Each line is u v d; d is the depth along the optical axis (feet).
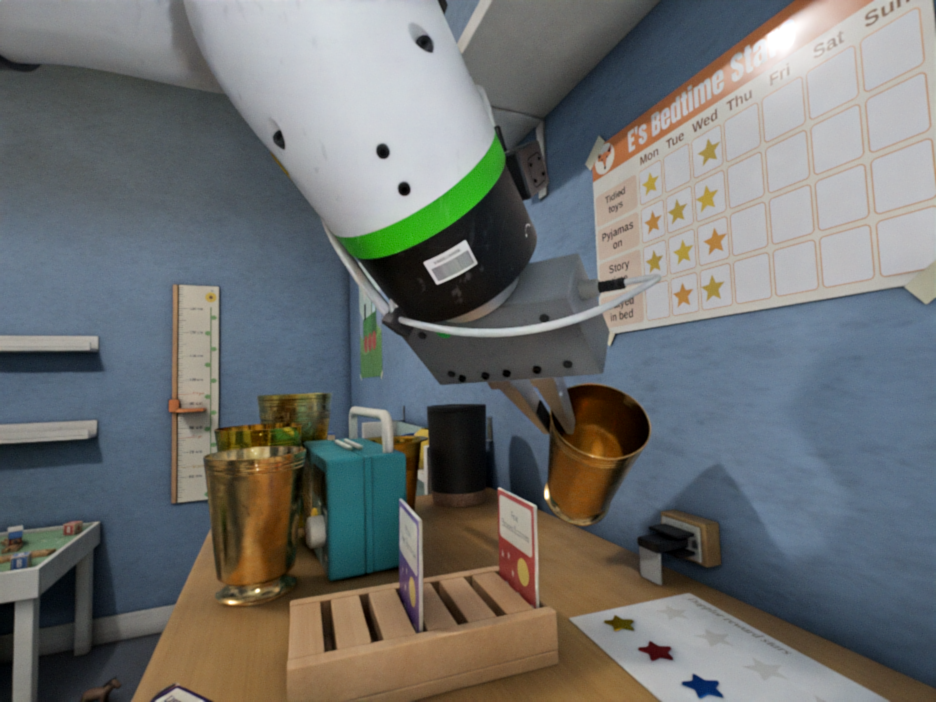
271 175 7.108
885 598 0.927
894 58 0.904
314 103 0.614
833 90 1.002
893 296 0.912
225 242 6.806
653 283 0.833
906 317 0.893
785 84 1.096
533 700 0.812
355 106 0.620
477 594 1.007
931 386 0.860
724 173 1.245
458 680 0.847
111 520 6.076
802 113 1.061
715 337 1.280
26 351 5.752
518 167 1.018
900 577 0.904
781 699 0.789
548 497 1.478
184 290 6.534
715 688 0.816
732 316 1.232
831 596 1.016
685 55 1.367
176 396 6.393
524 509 0.998
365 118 0.630
